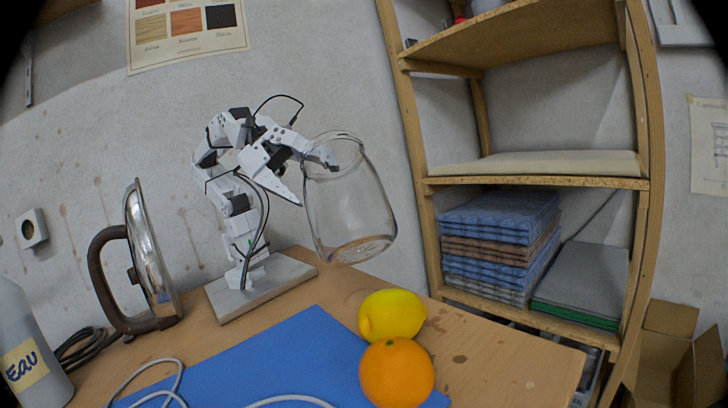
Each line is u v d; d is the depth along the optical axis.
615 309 0.465
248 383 0.209
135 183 0.321
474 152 1.082
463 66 0.874
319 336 0.263
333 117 0.672
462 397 0.162
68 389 0.172
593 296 0.537
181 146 0.462
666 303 0.543
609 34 0.443
